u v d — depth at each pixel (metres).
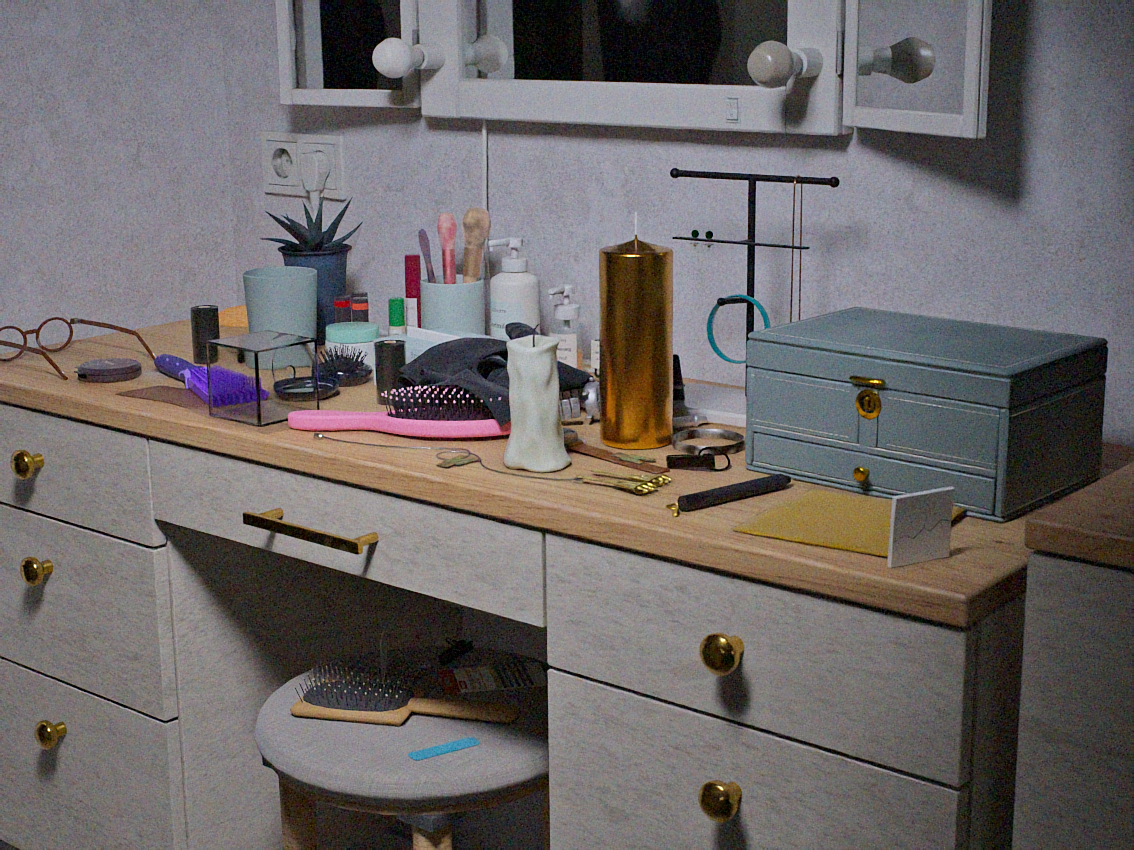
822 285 1.766
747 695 1.337
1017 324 1.638
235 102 2.283
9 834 2.096
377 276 2.175
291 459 1.621
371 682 1.727
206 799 1.900
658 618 1.379
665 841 1.420
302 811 1.756
